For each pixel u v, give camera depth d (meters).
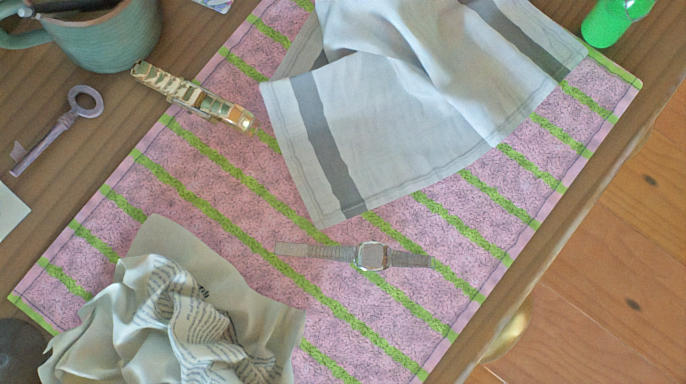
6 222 0.682
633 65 0.715
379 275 0.671
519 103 0.700
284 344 0.657
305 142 0.694
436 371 0.660
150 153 0.693
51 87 0.709
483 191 0.687
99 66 0.692
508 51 0.704
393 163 0.690
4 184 0.691
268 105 0.687
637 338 1.559
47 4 0.610
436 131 0.696
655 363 1.550
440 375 0.659
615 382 1.542
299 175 0.687
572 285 1.580
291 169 0.689
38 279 0.670
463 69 0.706
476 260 0.674
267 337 0.639
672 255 1.593
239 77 0.707
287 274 0.671
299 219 0.681
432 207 0.683
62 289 0.669
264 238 0.678
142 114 0.704
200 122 0.698
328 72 0.679
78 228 0.679
